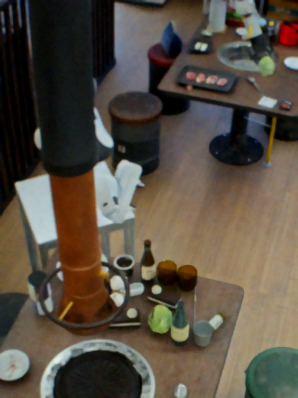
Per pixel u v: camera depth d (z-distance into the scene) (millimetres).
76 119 1282
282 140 4442
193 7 5732
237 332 3300
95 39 4284
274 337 3316
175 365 2244
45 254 2536
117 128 3720
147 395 2146
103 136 1843
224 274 3545
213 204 3905
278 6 5411
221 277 3527
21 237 3501
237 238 3743
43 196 2644
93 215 1532
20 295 2681
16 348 2181
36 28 1111
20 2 3087
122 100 3729
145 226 3697
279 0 5364
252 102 3408
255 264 3629
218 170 4127
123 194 2024
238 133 4146
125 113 3647
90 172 1431
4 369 2107
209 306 2439
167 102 4377
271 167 4229
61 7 1076
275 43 3920
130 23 5359
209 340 2308
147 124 3706
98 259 1658
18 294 2686
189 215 3810
